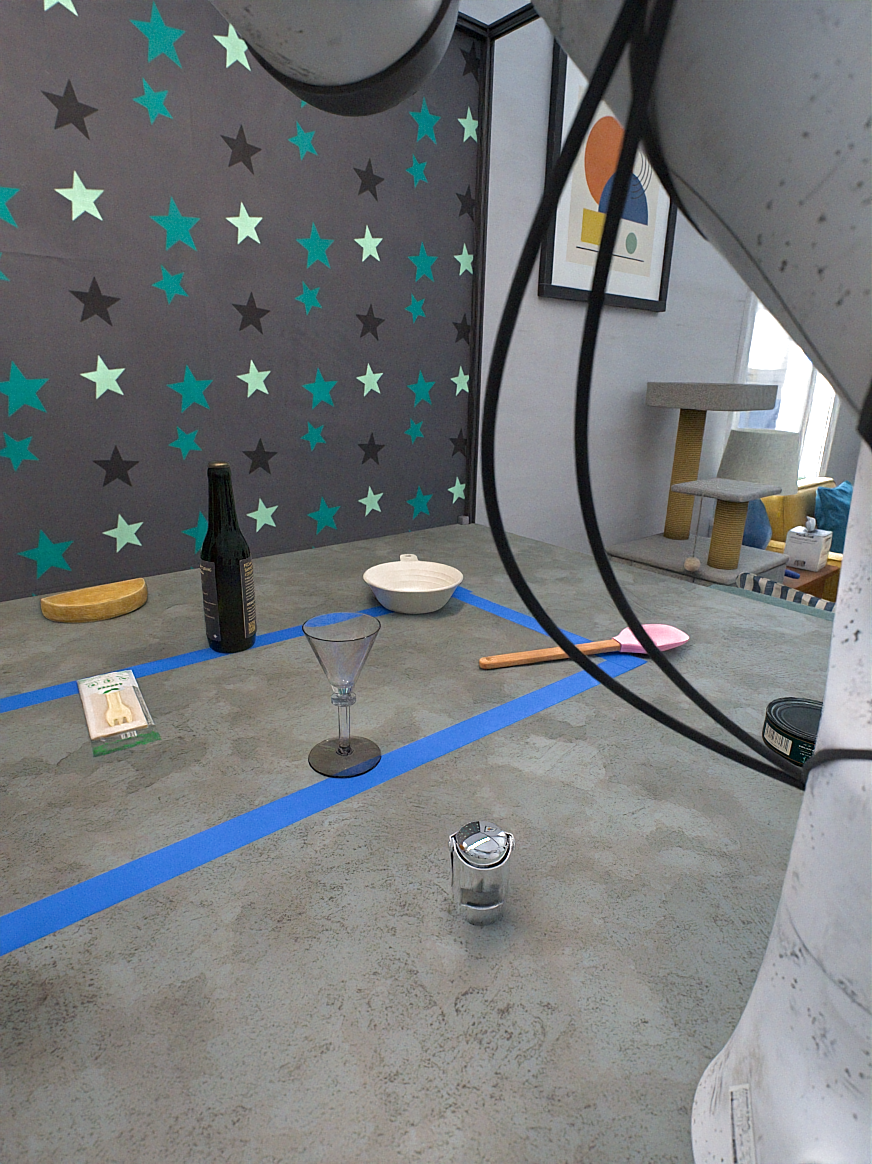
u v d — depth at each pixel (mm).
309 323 1150
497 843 409
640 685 741
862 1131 218
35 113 841
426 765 582
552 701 700
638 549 1977
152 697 690
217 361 1065
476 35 1213
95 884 441
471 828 420
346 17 239
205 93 959
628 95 193
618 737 634
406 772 571
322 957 390
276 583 1061
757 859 478
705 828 509
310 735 625
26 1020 349
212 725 639
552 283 1628
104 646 811
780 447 2130
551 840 492
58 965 381
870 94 143
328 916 420
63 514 976
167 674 742
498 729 643
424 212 1243
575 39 200
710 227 199
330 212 1125
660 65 177
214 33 947
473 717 664
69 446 959
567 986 375
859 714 221
